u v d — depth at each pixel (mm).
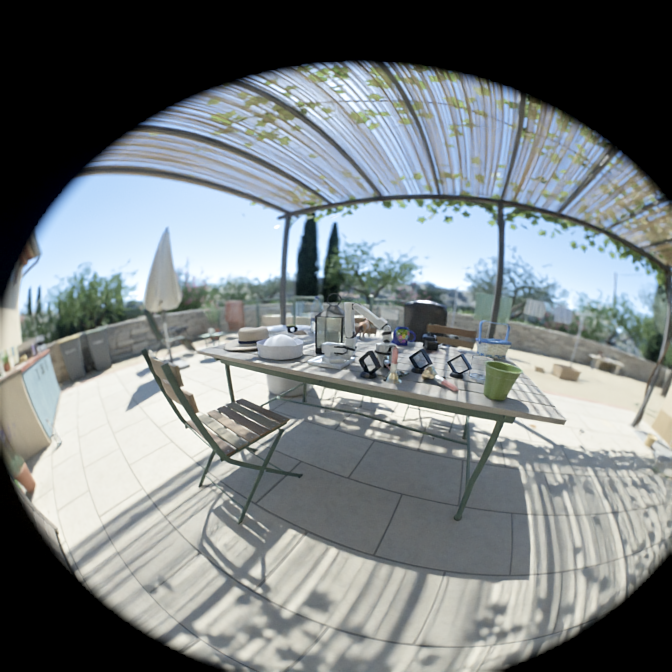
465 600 350
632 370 3849
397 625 276
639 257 670
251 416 882
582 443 1234
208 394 1903
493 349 1013
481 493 934
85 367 1999
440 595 399
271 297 10547
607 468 861
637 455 838
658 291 2853
